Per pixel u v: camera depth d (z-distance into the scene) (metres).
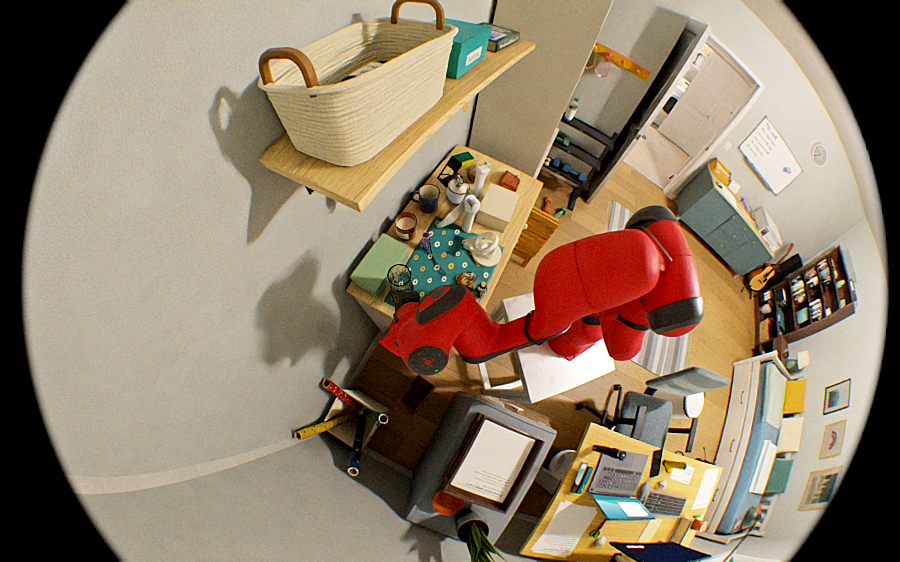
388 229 1.061
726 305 2.203
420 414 1.600
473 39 0.406
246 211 0.381
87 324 0.098
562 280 0.342
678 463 0.801
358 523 0.644
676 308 0.294
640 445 0.944
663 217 0.329
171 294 0.272
